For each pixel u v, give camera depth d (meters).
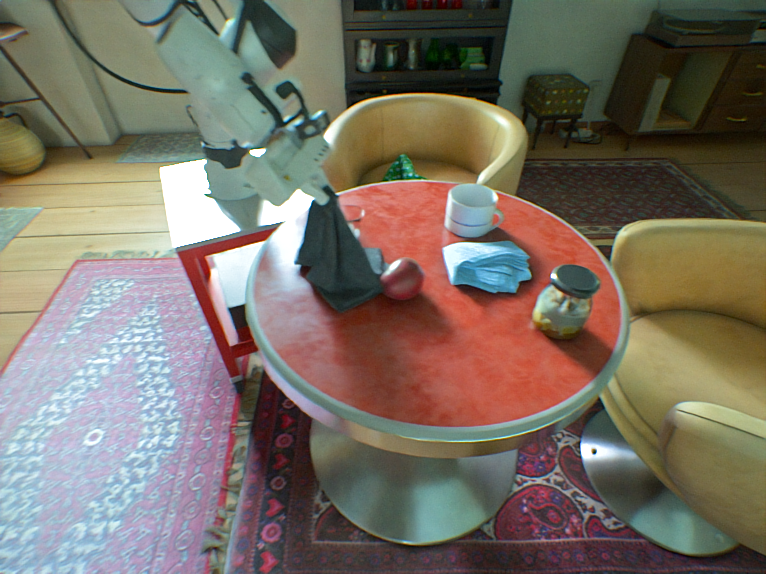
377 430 0.593
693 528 1.072
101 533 1.104
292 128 0.671
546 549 1.068
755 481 0.624
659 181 2.470
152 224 2.185
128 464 1.236
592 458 1.224
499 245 0.859
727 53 2.409
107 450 1.269
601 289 0.791
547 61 2.697
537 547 1.072
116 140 2.972
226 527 1.118
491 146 1.533
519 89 2.809
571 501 1.154
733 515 0.699
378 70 2.614
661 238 0.985
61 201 2.361
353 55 2.344
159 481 1.200
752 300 1.041
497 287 0.780
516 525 1.109
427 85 2.410
